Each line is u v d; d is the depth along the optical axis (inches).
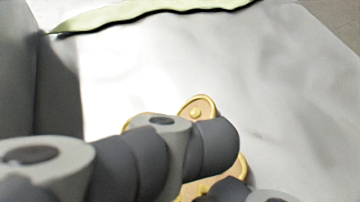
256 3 10.86
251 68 8.39
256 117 7.16
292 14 10.41
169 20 9.93
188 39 9.24
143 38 9.21
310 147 6.62
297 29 9.78
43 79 7.85
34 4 10.38
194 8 10.15
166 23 9.81
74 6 10.37
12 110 7.10
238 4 10.32
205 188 5.49
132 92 7.62
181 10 9.97
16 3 10.39
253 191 4.05
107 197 2.11
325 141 6.74
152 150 2.74
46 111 7.11
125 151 2.47
